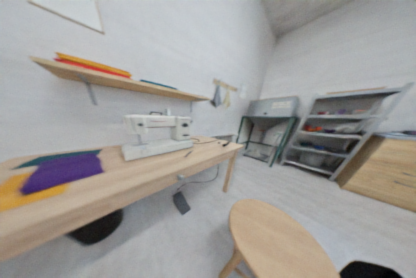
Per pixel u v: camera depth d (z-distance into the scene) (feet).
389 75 3.426
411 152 2.542
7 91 1.324
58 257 1.674
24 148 1.554
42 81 1.460
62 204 0.740
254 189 3.453
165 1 2.026
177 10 2.204
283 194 3.261
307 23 4.512
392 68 3.367
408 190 2.669
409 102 3.279
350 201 3.056
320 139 4.951
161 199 2.915
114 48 1.800
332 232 2.182
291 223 1.330
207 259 1.705
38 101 1.494
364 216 2.579
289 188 3.559
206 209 2.639
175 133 2.027
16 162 1.340
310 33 4.508
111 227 1.977
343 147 4.442
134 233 2.050
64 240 1.901
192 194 3.142
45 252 1.729
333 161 4.748
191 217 2.415
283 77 5.517
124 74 1.631
